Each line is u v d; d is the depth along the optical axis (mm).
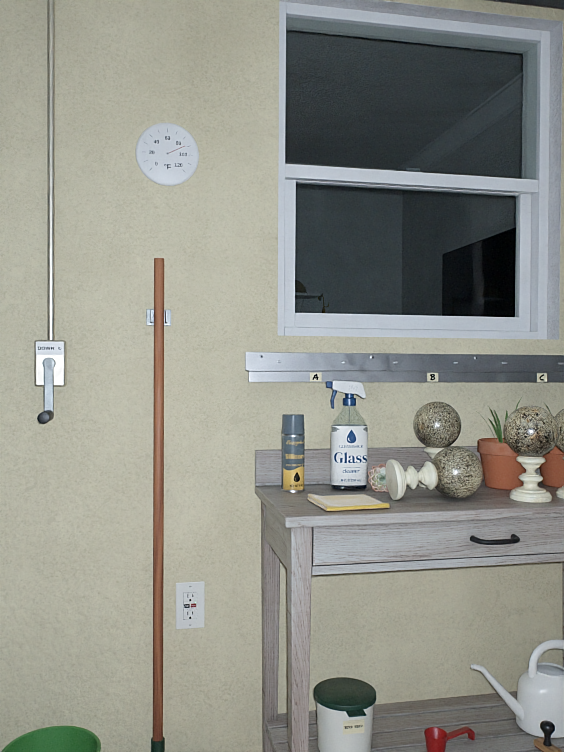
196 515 1732
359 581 1819
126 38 1680
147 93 1692
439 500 1558
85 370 1674
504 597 1901
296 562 1397
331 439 1688
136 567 1705
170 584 1722
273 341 1763
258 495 1688
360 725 1528
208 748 1747
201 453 1732
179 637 1728
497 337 1948
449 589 1869
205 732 1745
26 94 1637
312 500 1533
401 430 1835
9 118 1631
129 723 1707
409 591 1846
